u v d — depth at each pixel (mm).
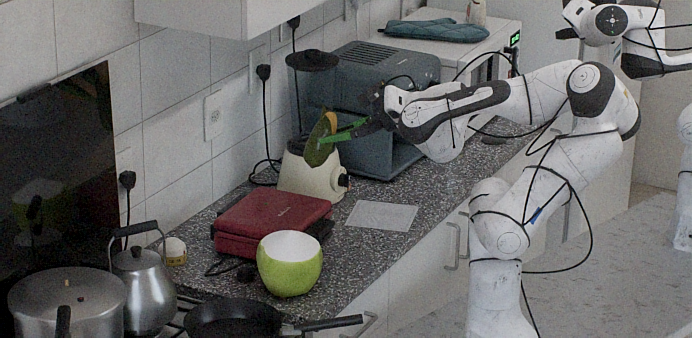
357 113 3864
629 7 3236
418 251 3661
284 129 4027
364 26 4361
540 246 4608
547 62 4526
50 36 3004
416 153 4022
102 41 3172
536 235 4545
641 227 3801
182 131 3545
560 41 4481
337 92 3850
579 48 4470
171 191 3554
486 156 4070
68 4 3037
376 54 3923
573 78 2966
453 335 3247
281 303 3236
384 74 3781
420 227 3623
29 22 2933
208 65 3594
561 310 3366
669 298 3432
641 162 6128
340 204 3745
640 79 3269
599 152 2940
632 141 5041
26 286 2901
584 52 4458
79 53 3105
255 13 3145
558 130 4444
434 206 3744
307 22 4024
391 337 3234
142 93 3354
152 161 3450
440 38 4181
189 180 3621
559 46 4488
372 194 3809
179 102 3506
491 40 4209
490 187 3053
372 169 3876
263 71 3782
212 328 3100
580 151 2944
